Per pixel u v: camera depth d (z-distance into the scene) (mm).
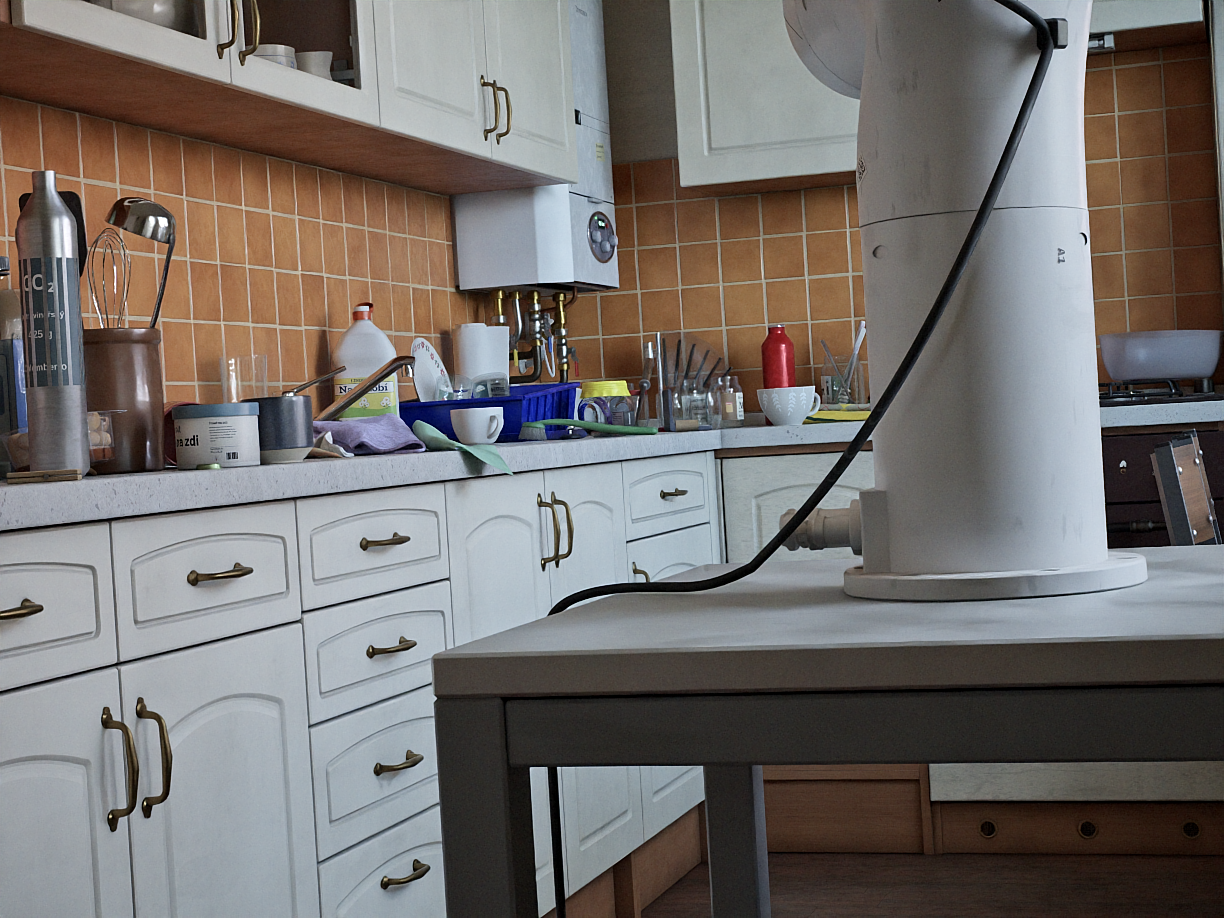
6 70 2689
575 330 4862
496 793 732
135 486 2025
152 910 2052
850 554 4096
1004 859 3986
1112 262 4478
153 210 2383
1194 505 2811
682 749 713
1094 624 706
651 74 4791
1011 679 678
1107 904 3585
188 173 3352
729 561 4173
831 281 4670
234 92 2959
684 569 3933
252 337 3532
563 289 4767
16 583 1862
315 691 2418
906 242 839
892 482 853
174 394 3272
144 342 2386
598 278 4539
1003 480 826
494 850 733
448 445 2839
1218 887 3660
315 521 2441
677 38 4451
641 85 4799
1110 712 670
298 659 2381
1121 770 3939
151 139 3246
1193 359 4433
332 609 2474
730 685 706
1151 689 667
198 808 2148
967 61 822
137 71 2751
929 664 685
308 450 2468
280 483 2318
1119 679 668
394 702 2628
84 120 3064
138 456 2375
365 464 2535
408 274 4183
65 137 3014
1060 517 831
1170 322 4445
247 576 2275
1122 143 4464
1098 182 4482
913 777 4071
